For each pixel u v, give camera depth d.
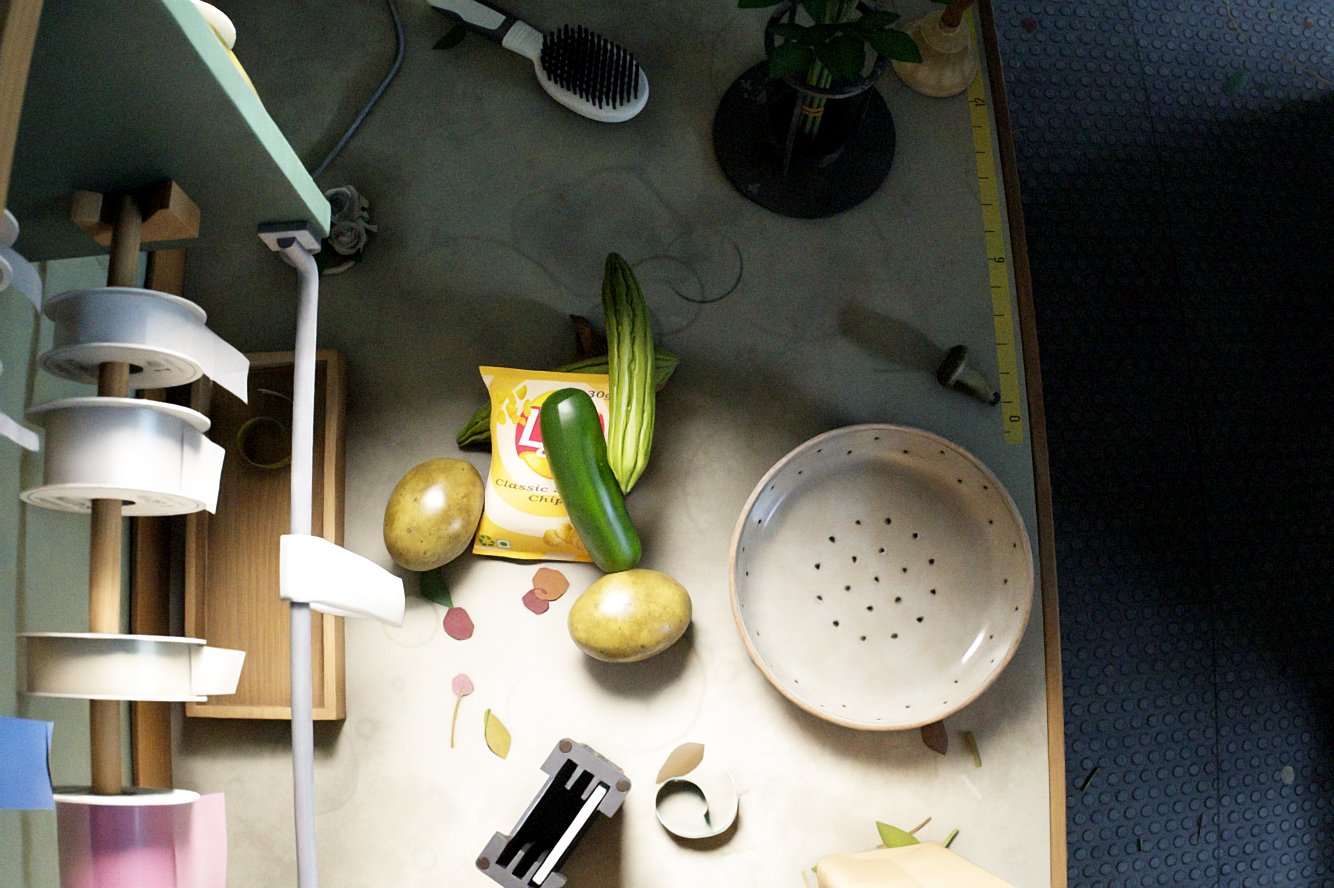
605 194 1.060
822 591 0.989
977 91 1.081
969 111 1.078
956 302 1.044
